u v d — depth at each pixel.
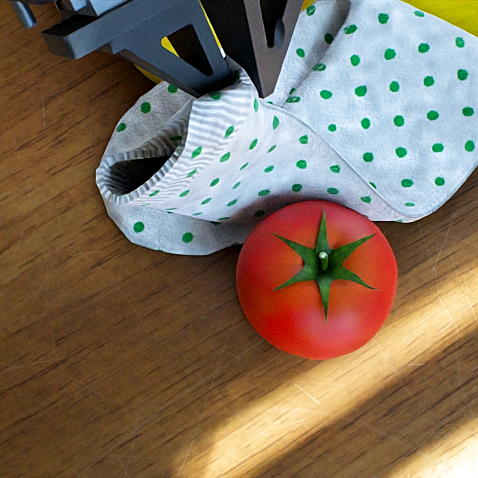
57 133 0.453
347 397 0.416
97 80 0.461
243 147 0.361
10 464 0.408
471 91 0.436
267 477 0.406
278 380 0.418
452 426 0.412
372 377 0.419
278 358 0.421
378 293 0.389
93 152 0.450
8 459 0.408
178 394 0.416
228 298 0.429
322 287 0.384
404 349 0.422
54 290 0.430
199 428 0.412
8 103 0.458
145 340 0.424
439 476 0.406
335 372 0.419
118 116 0.456
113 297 0.429
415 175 0.435
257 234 0.395
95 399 0.416
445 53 0.437
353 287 0.385
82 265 0.434
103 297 0.429
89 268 0.433
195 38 0.348
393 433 0.411
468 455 0.409
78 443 0.410
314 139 0.384
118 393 0.417
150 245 0.434
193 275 0.432
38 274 0.433
